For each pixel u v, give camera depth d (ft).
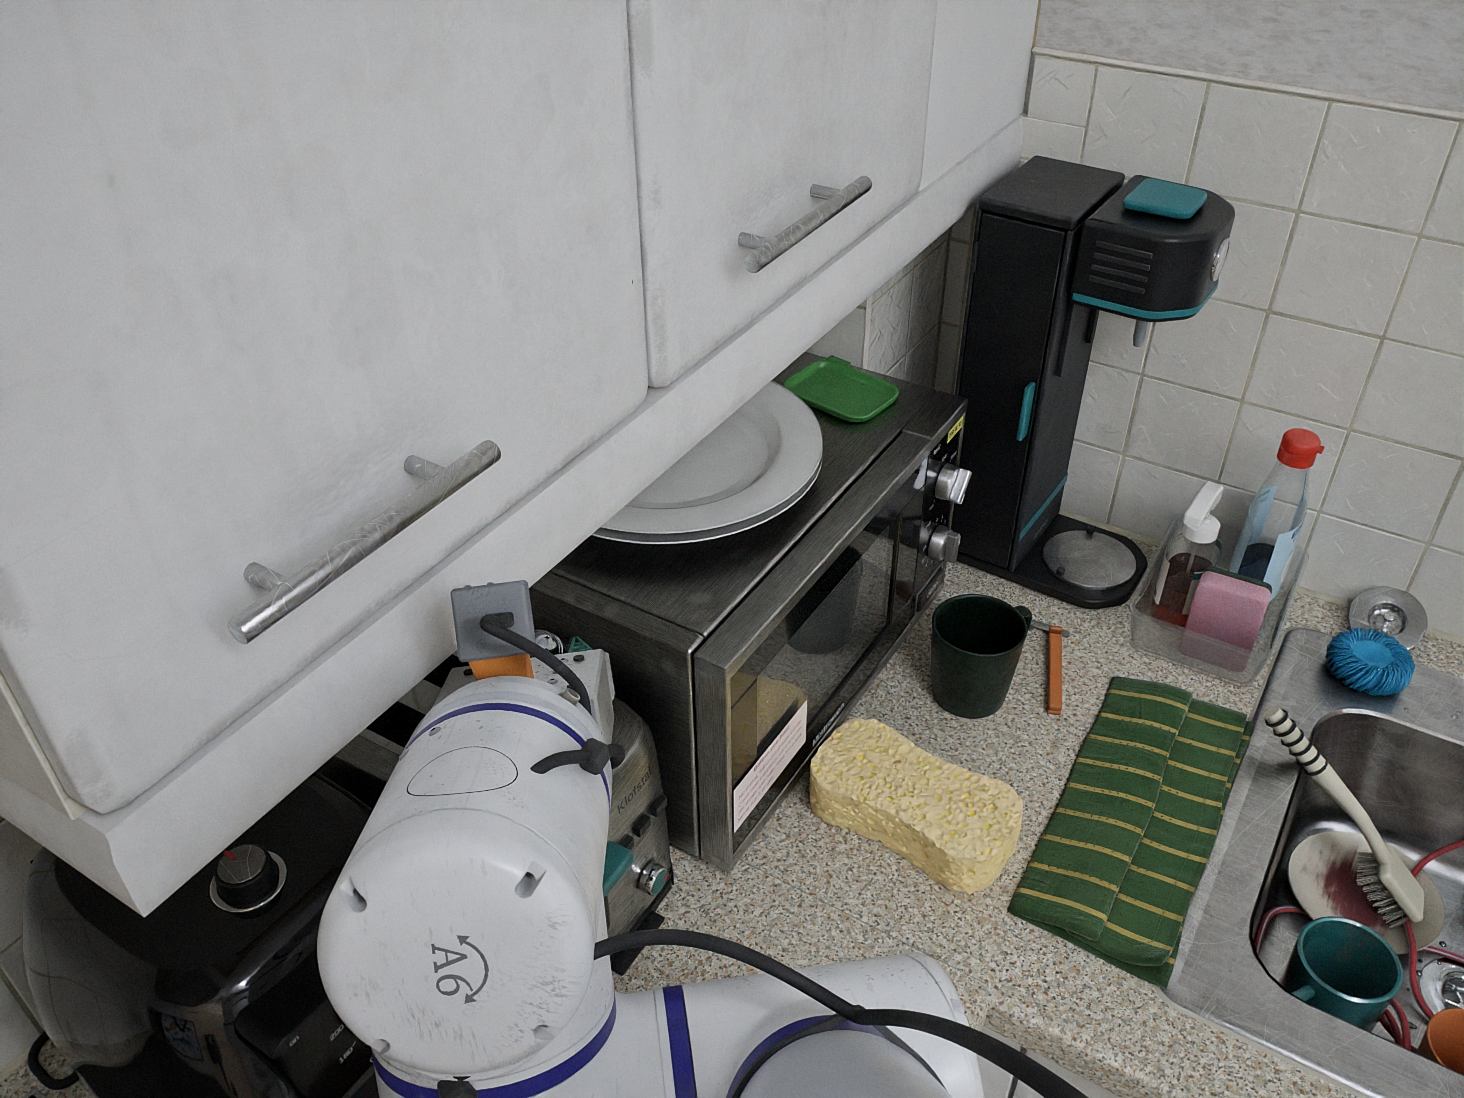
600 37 1.950
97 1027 2.190
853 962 1.765
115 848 1.640
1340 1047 2.892
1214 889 3.252
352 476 1.791
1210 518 3.863
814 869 3.326
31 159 1.241
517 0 1.763
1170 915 3.143
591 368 2.233
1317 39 3.341
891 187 3.138
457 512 2.032
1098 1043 2.915
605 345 2.248
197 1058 2.107
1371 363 3.708
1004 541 4.198
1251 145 3.556
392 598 1.976
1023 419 3.829
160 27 1.313
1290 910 3.732
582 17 1.897
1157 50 3.579
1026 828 3.430
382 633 1.977
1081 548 4.338
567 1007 1.421
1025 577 4.235
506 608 1.905
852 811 3.375
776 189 2.615
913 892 3.263
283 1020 2.095
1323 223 3.563
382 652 1.983
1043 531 4.418
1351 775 3.895
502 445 2.078
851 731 3.535
